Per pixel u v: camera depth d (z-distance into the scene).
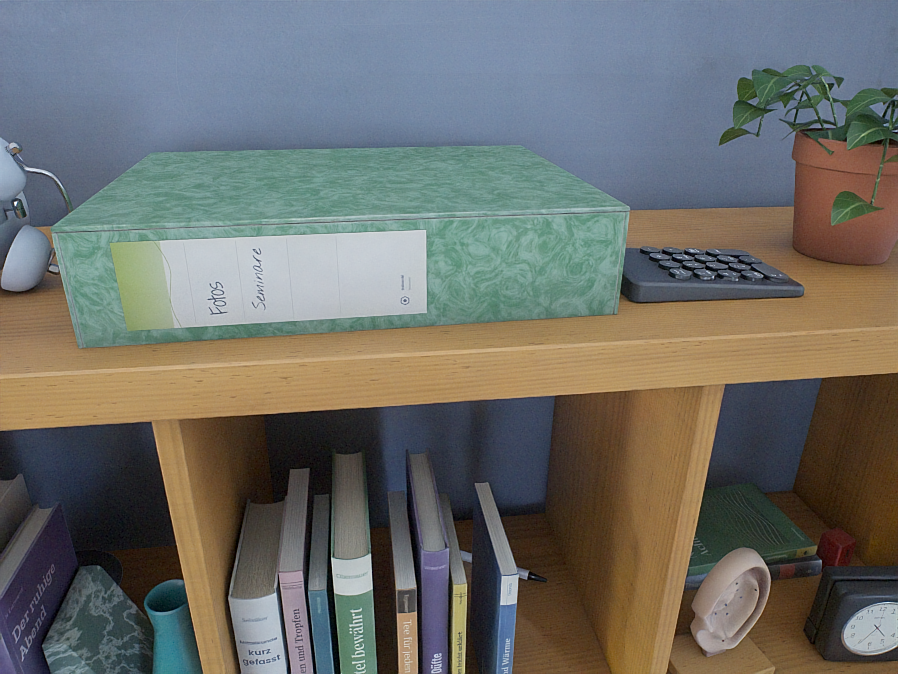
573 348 0.419
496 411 0.843
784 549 0.777
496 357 0.413
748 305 0.482
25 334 0.424
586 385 0.431
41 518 0.574
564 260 0.440
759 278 0.496
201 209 0.415
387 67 0.662
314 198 0.445
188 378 0.390
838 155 0.533
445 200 0.443
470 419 0.842
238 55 0.638
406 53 0.659
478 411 0.839
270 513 0.603
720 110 0.728
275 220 0.395
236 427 0.602
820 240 0.573
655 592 0.555
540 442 0.872
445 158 0.589
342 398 0.409
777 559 0.776
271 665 0.538
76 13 0.605
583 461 0.722
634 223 0.686
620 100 0.708
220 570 0.507
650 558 0.562
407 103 0.678
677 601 0.543
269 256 0.403
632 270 0.500
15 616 0.506
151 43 0.623
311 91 0.661
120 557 0.807
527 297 0.446
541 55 0.678
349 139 0.684
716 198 0.769
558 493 0.822
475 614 0.672
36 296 0.484
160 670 0.564
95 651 0.566
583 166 0.731
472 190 0.472
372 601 0.527
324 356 0.399
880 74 0.737
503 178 0.511
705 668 0.657
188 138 0.662
